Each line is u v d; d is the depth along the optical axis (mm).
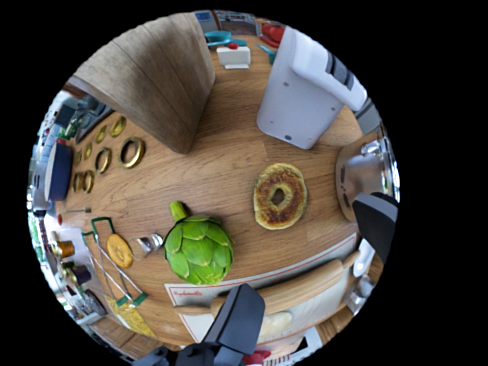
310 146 211
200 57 154
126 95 80
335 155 211
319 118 132
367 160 99
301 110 139
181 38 85
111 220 292
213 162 254
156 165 272
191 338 251
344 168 172
